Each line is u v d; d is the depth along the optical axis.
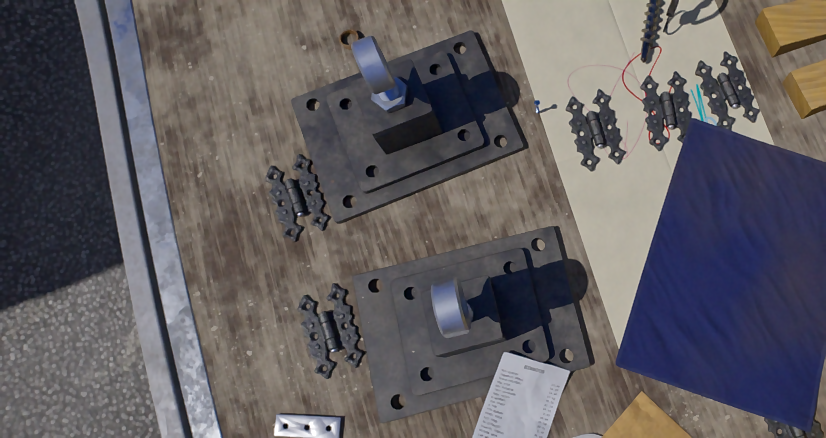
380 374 0.566
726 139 0.626
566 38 0.650
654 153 0.625
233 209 0.605
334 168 0.607
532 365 0.562
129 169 0.626
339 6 0.654
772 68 0.648
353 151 0.603
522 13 0.655
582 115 0.629
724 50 0.650
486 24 0.652
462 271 0.580
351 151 0.603
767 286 0.596
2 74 1.271
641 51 0.639
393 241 0.601
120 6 0.651
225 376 0.571
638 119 0.632
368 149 0.604
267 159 0.616
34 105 1.258
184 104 0.627
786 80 0.634
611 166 0.621
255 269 0.593
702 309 0.590
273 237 0.600
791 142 0.631
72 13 1.305
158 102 0.627
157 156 0.615
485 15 0.655
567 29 0.652
